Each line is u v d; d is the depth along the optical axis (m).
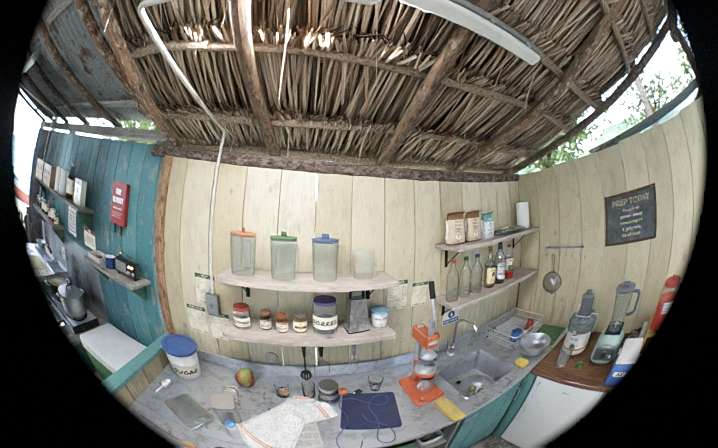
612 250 0.526
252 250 0.917
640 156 0.427
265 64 0.741
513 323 0.995
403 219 1.176
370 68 0.802
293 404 0.447
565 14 0.467
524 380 0.419
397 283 0.841
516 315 1.118
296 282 0.783
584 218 0.832
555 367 0.320
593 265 0.640
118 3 0.269
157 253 0.707
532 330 0.805
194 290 0.738
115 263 0.519
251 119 0.955
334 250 1.028
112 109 0.792
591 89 0.712
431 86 0.764
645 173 0.377
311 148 1.348
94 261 0.404
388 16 0.581
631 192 0.474
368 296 0.973
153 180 0.875
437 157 1.520
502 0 0.476
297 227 1.015
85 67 0.381
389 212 1.167
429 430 0.265
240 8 0.433
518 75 0.850
